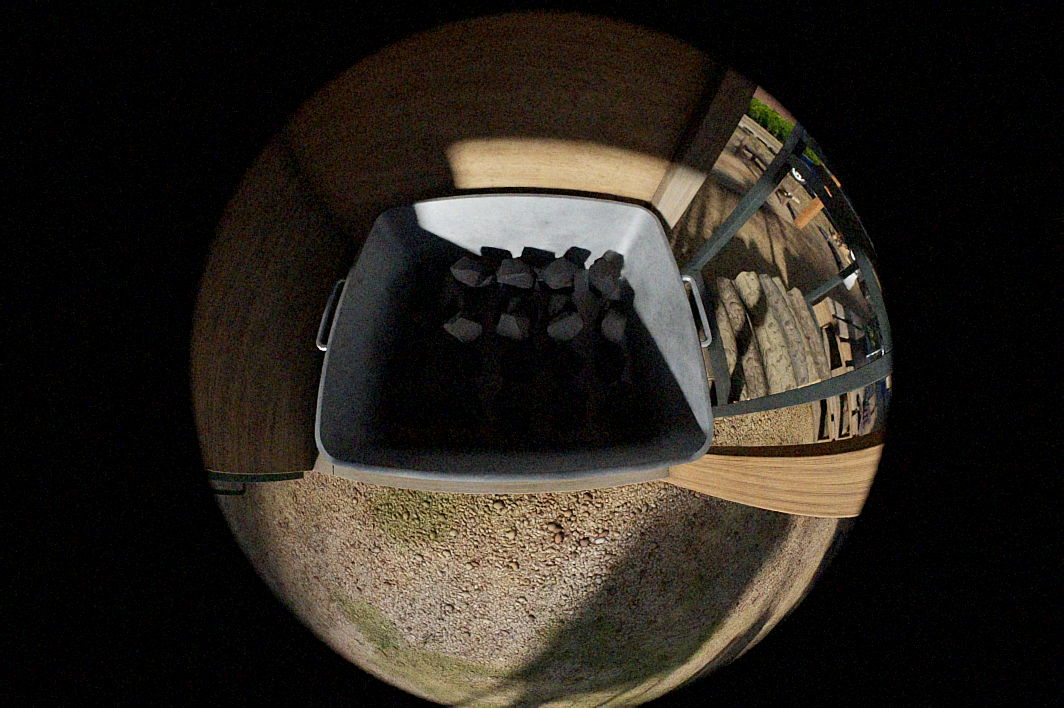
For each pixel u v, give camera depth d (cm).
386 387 33.3
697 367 24.9
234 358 15.2
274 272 22.0
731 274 87.4
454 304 36.0
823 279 108.9
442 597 46.5
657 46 8.5
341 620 33.7
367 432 27.7
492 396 37.3
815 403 70.6
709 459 26.4
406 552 49.9
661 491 60.0
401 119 20.0
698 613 45.5
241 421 15.8
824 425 69.7
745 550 53.2
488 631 43.6
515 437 35.8
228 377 13.9
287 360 27.3
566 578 51.4
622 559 53.6
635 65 13.4
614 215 33.6
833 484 8.0
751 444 65.4
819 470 10.2
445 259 41.3
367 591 42.8
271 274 21.4
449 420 30.9
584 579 51.4
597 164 31.6
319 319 35.5
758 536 54.6
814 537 50.1
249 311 17.8
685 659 35.2
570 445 33.2
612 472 20.8
